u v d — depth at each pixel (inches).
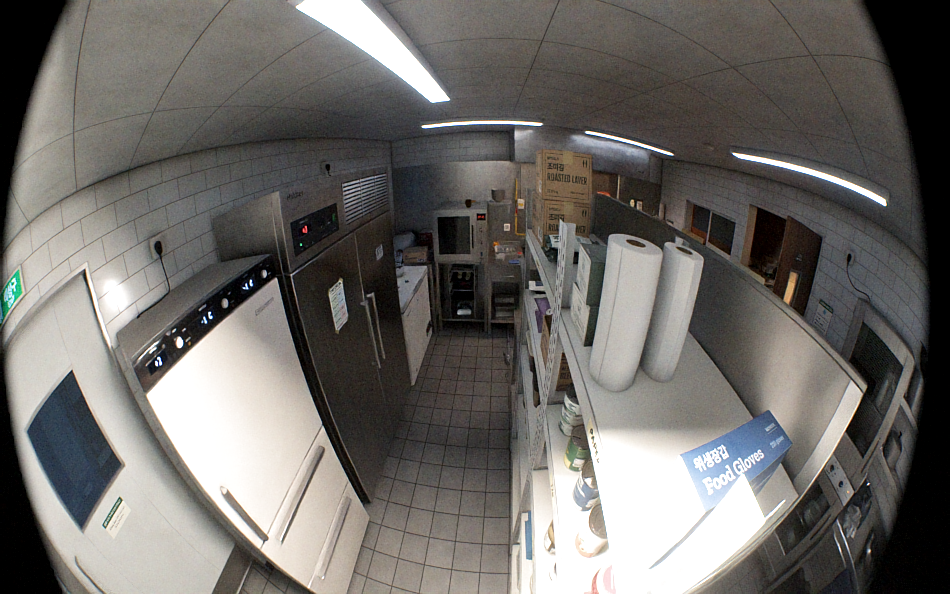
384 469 77.78
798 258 24.24
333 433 51.24
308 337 41.76
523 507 41.91
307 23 14.19
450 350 134.06
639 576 6.50
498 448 85.21
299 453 35.90
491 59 32.42
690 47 13.11
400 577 48.22
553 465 25.32
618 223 42.54
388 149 137.03
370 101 48.88
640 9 12.02
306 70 23.62
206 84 12.81
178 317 15.51
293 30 14.15
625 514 9.39
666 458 11.19
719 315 16.60
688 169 93.70
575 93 45.22
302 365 43.88
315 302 44.14
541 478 37.15
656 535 6.81
